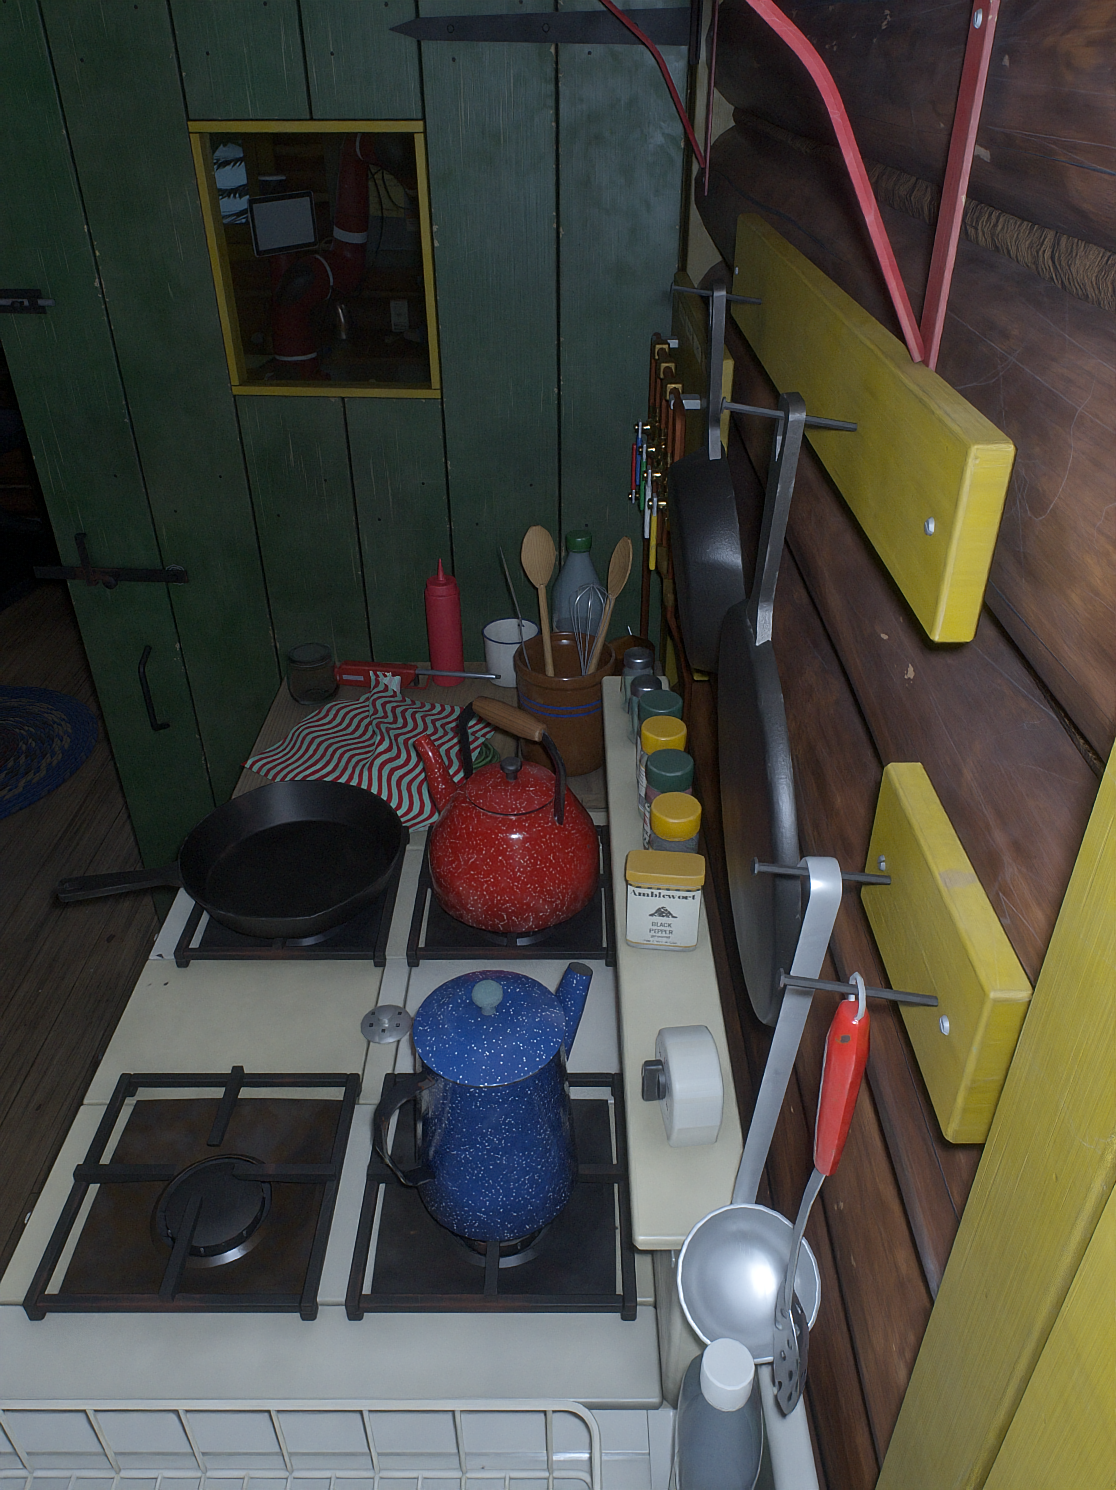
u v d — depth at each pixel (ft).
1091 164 1.218
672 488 2.902
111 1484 2.513
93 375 5.389
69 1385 2.760
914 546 1.516
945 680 1.849
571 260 4.903
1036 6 1.339
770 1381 2.364
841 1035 1.446
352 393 5.306
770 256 2.578
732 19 3.874
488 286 4.995
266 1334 2.866
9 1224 6.335
